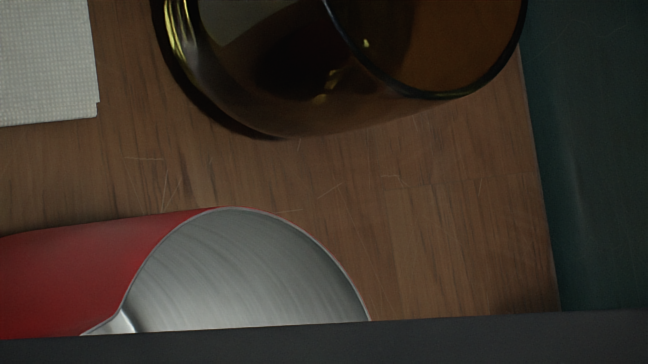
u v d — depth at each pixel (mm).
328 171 541
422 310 557
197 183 511
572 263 600
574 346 76
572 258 600
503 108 591
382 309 547
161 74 509
